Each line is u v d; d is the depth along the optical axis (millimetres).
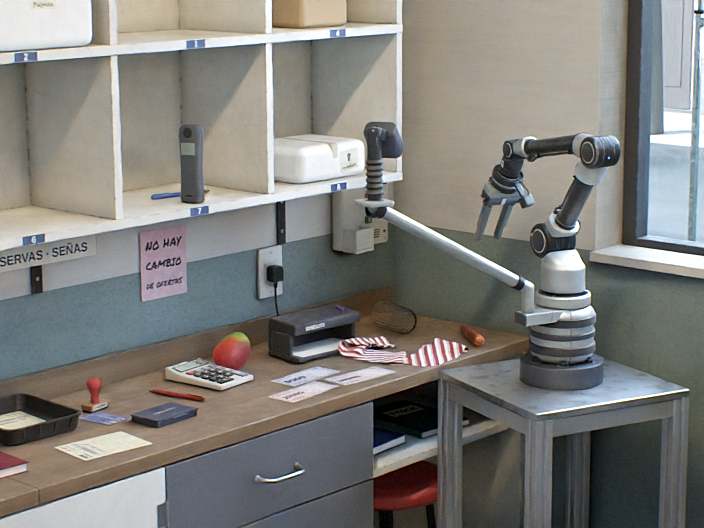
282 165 3613
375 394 3533
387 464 3651
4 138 3290
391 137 3260
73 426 3219
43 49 3034
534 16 3821
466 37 3960
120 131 3505
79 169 3238
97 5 3130
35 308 3410
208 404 3398
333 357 3759
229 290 3810
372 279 4172
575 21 3748
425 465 3960
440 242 3340
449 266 4100
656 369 3741
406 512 4268
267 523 3341
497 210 3975
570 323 3487
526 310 3461
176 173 3635
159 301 3657
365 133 3243
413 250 4171
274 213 3886
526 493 3391
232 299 3821
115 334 3576
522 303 3465
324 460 3443
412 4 4056
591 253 3782
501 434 4019
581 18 3736
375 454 3714
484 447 4061
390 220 3286
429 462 4004
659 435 3761
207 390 3499
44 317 3430
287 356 3721
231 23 3478
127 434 3200
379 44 3751
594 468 3896
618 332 3794
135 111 3528
